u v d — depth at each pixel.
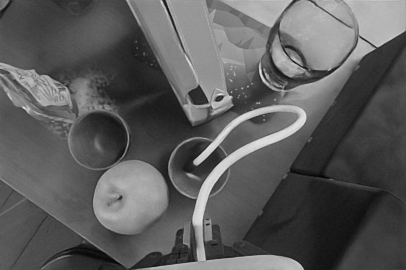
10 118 0.498
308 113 0.500
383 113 0.370
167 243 0.490
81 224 0.491
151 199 0.404
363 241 0.234
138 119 0.499
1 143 0.497
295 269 0.113
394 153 0.367
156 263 0.236
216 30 0.505
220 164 0.299
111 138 0.487
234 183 0.495
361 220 0.239
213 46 0.321
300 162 0.457
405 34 0.390
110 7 0.507
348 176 0.366
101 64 0.503
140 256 0.489
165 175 0.495
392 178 0.366
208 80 0.350
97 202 0.414
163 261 0.244
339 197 0.290
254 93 0.500
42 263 1.027
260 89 0.501
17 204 1.036
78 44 0.504
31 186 0.493
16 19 0.506
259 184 0.495
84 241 1.031
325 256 0.251
